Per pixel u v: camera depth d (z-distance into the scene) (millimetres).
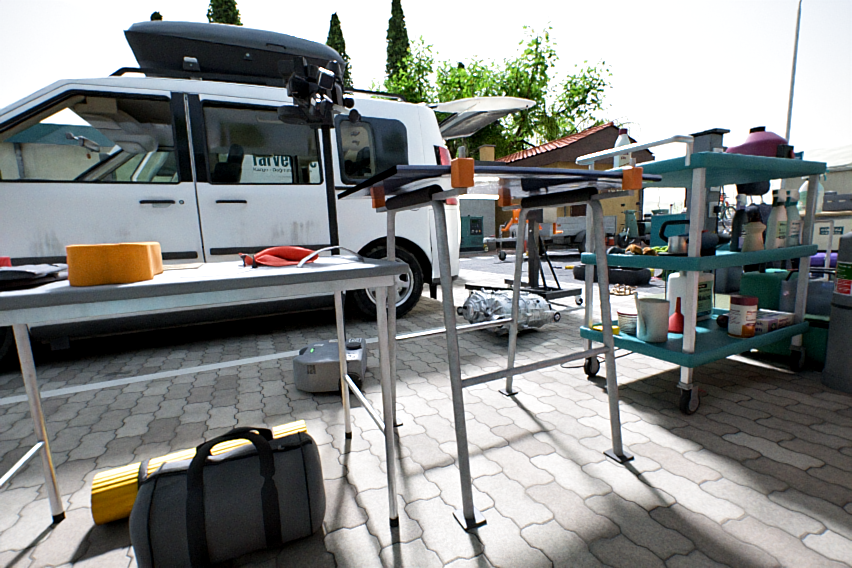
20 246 1988
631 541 811
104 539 880
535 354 2041
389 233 1170
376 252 2875
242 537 765
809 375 1619
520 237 1396
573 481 1010
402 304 3027
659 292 3705
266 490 795
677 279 1825
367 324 2899
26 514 975
